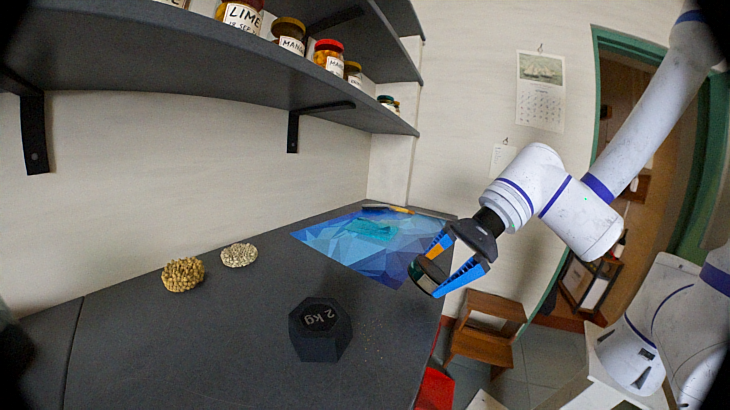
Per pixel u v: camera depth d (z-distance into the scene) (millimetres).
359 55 609
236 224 451
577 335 733
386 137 962
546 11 404
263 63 199
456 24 694
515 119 691
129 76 117
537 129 643
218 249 399
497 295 895
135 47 76
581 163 541
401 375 176
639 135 106
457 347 745
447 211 991
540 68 542
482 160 836
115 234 180
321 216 735
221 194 397
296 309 218
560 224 198
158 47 95
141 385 73
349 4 323
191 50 125
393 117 581
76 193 106
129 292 176
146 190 233
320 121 649
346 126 793
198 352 150
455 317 1060
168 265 248
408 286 361
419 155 1013
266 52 181
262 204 518
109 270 165
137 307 161
